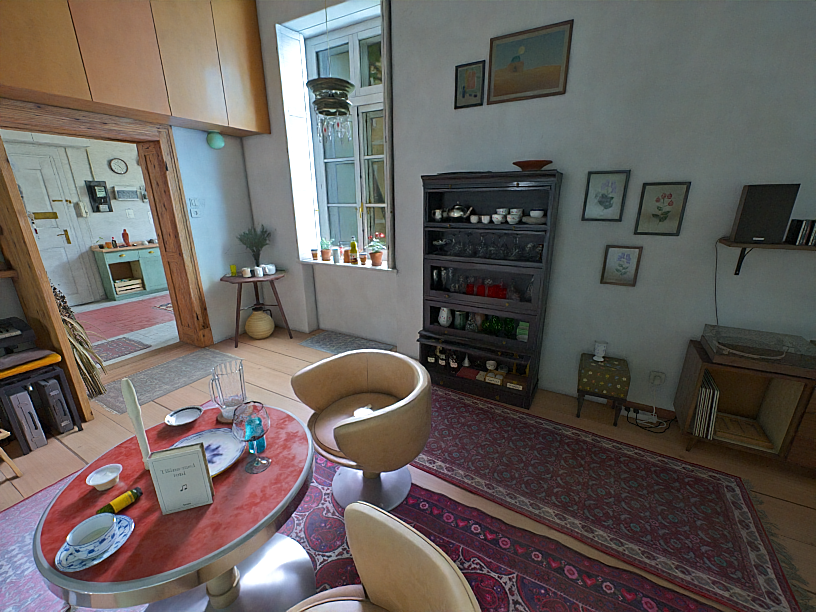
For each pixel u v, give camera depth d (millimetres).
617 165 2224
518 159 2499
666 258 2228
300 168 3593
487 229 2418
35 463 2106
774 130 1849
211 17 2922
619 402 2329
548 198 2457
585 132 2260
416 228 3050
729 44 1845
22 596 1386
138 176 5807
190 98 2871
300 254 3774
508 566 1484
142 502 999
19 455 2174
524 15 2253
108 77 2402
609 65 2111
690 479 1932
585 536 1613
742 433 2046
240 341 3905
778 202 1762
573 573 1454
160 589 801
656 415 2445
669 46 1960
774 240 1804
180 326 3838
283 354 3570
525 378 2690
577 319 2594
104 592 778
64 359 2356
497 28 2346
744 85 1858
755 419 2208
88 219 5328
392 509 1763
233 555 874
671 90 2005
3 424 2260
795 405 1830
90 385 2769
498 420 2462
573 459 2088
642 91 2068
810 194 1847
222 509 974
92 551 826
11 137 4324
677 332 2306
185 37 2775
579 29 2135
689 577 1432
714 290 2152
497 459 2094
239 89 3220
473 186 2411
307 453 1186
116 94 2453
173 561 834
